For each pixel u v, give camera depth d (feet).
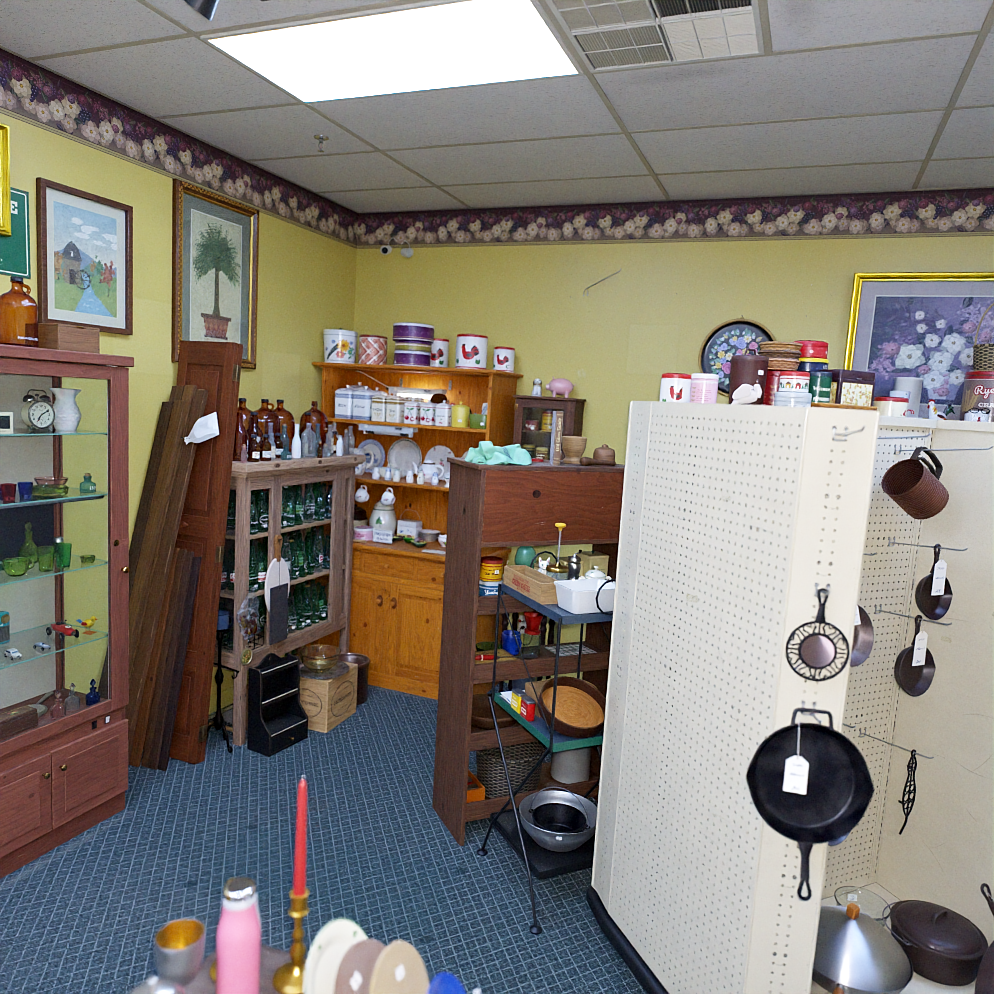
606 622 11.304
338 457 14.155
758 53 8.174
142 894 8.824
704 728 7.011
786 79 8.829
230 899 4.228
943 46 7.850
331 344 15.416
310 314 15.341
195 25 8.379
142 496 11.763
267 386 14.356
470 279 15.690
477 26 7.930
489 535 9.704
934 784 8.334
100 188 10.670
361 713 14.194
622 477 10.457
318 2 7.724
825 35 7.766
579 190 13.841
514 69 8.897
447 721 10.550
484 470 9.548
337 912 8.719
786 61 8.387
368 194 15.008
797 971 6.064
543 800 9.796
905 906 7.942
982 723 7.832
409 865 9.675
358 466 15.750
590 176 12.975
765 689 5.939
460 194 14.594
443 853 9.974
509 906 9.003
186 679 11.967
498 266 15.437
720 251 13.827
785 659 5.795
